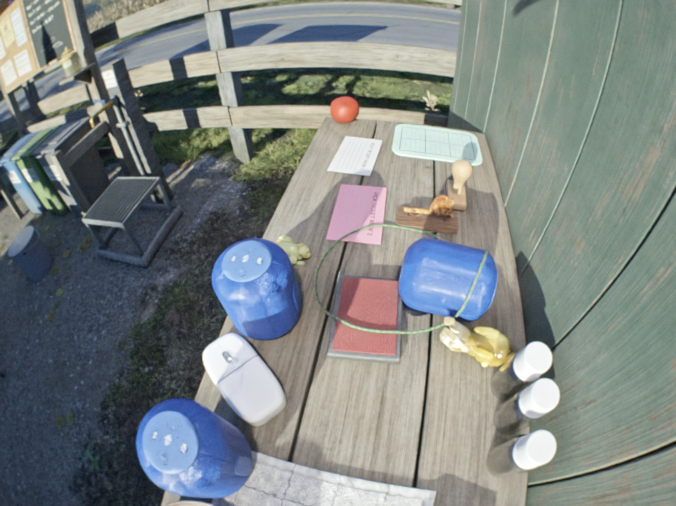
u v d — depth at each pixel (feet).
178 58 5.095
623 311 0.592
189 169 7.061
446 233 1.560
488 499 0.792
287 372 1.133
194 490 0.587
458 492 0.824
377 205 1.688
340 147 2.069
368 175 1.859
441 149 2.044
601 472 0.485
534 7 1.086
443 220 1.595
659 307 0.456
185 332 4.301
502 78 1.768
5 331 4.037
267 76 11.683
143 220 5.801
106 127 5.452
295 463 0.916
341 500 0.822
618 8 0.485
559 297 0.965
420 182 1.824
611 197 0.690
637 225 0.568
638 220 0.565
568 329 0.866
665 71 0.384
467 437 0.948
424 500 0.808
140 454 0.609
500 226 1.587
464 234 1.554
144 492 2.754
